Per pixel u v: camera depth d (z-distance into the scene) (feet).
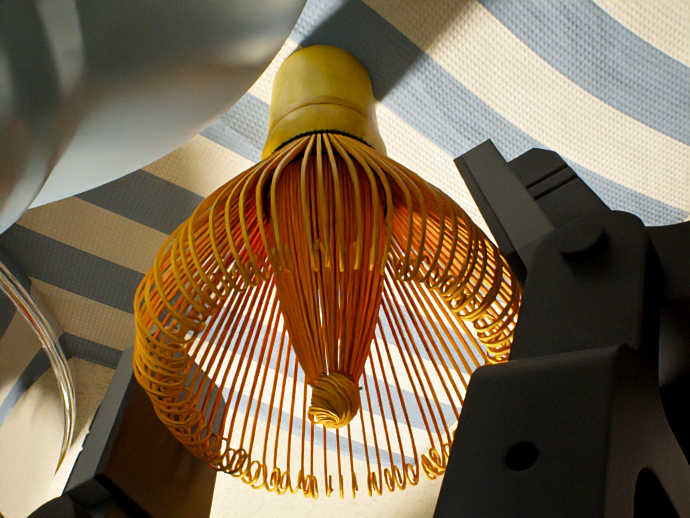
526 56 0.574
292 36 0.554
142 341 0.309
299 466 0.941
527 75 0.585
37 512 0.302
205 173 0.632
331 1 0.538
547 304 0.222
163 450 0.354
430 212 0.416
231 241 0.280
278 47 0.224
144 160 0.186
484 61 0.575
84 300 0.723
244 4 0.170
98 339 0.760
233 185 0.327
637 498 0.181
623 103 0.606
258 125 0.603
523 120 0.612
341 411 0.324
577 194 0.294
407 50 0.566
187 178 0.635
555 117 0.612
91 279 0.706
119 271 0.702
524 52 0.572
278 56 0.564
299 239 0.386
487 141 0.353
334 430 0.883
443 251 0.421
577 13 0.553
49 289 0.711
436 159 0.633
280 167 0.310
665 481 0.178
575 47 0.571
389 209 0.283
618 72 0.587
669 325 0.224
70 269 0.697
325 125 0.451
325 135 0.432
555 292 0.225
